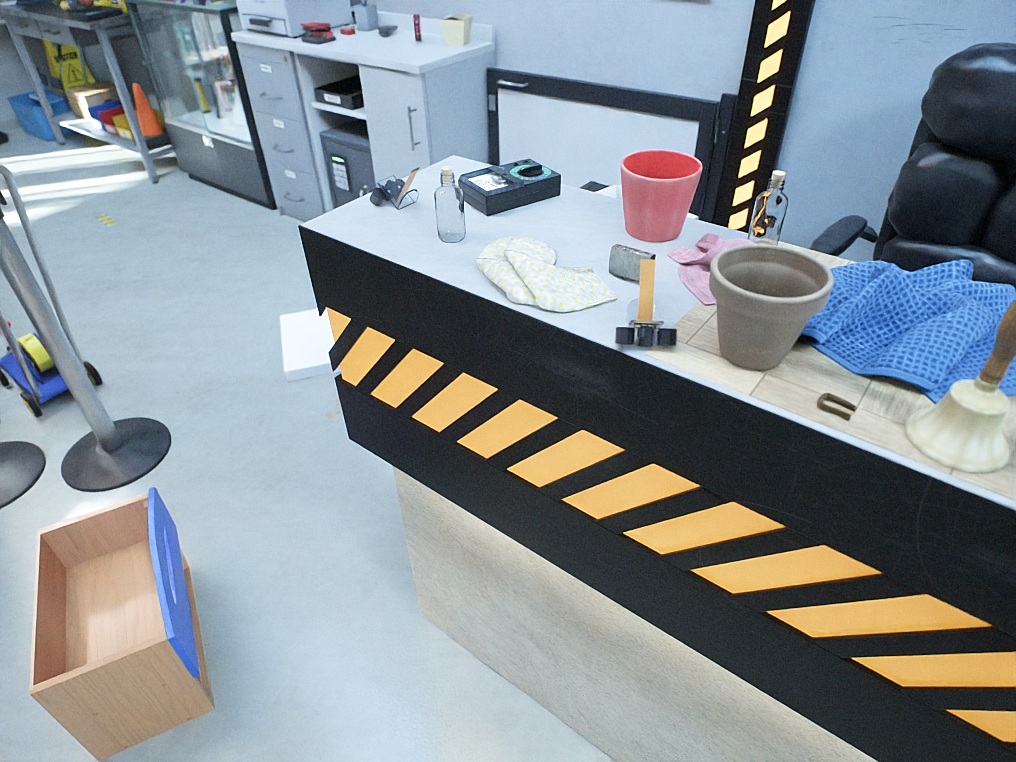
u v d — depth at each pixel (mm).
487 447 975
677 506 771
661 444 734
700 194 2406
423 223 963
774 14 1970
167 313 2814
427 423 1049
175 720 1440
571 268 809
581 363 748
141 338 2670
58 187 3996
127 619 1475
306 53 2737
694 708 1071
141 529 1626
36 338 2289
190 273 3084
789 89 2047
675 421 703
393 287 902
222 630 1639
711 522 759
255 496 1985
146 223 3538
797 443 620
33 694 1210
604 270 840
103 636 1443
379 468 2061
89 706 1294
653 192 835
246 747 1418
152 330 2714
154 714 1397
